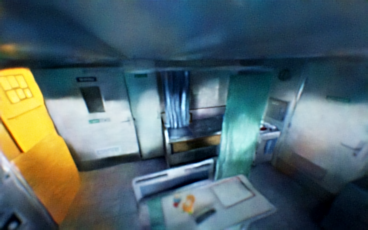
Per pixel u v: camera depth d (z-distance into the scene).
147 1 0.140
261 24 0.238
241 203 1.116
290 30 0.281
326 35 0.341
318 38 0.407
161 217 1.260
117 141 2.591
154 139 2.758
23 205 1.371
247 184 1.287
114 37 0.331
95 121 2.320
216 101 3.495
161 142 2.838
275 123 2.574
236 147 1.628
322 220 1.655
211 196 1.177
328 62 1.720
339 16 0.196
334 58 1.670
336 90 1.696
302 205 1.998
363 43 0.524
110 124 2.421
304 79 1.996
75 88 2.047
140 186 1.426
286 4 0.152
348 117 1.630
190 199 1.154
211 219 1.005
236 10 0.168
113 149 2.629
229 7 0.158
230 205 1.098
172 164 2.708
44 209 1.595
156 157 3.032
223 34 0.340
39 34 0.249
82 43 0.422
